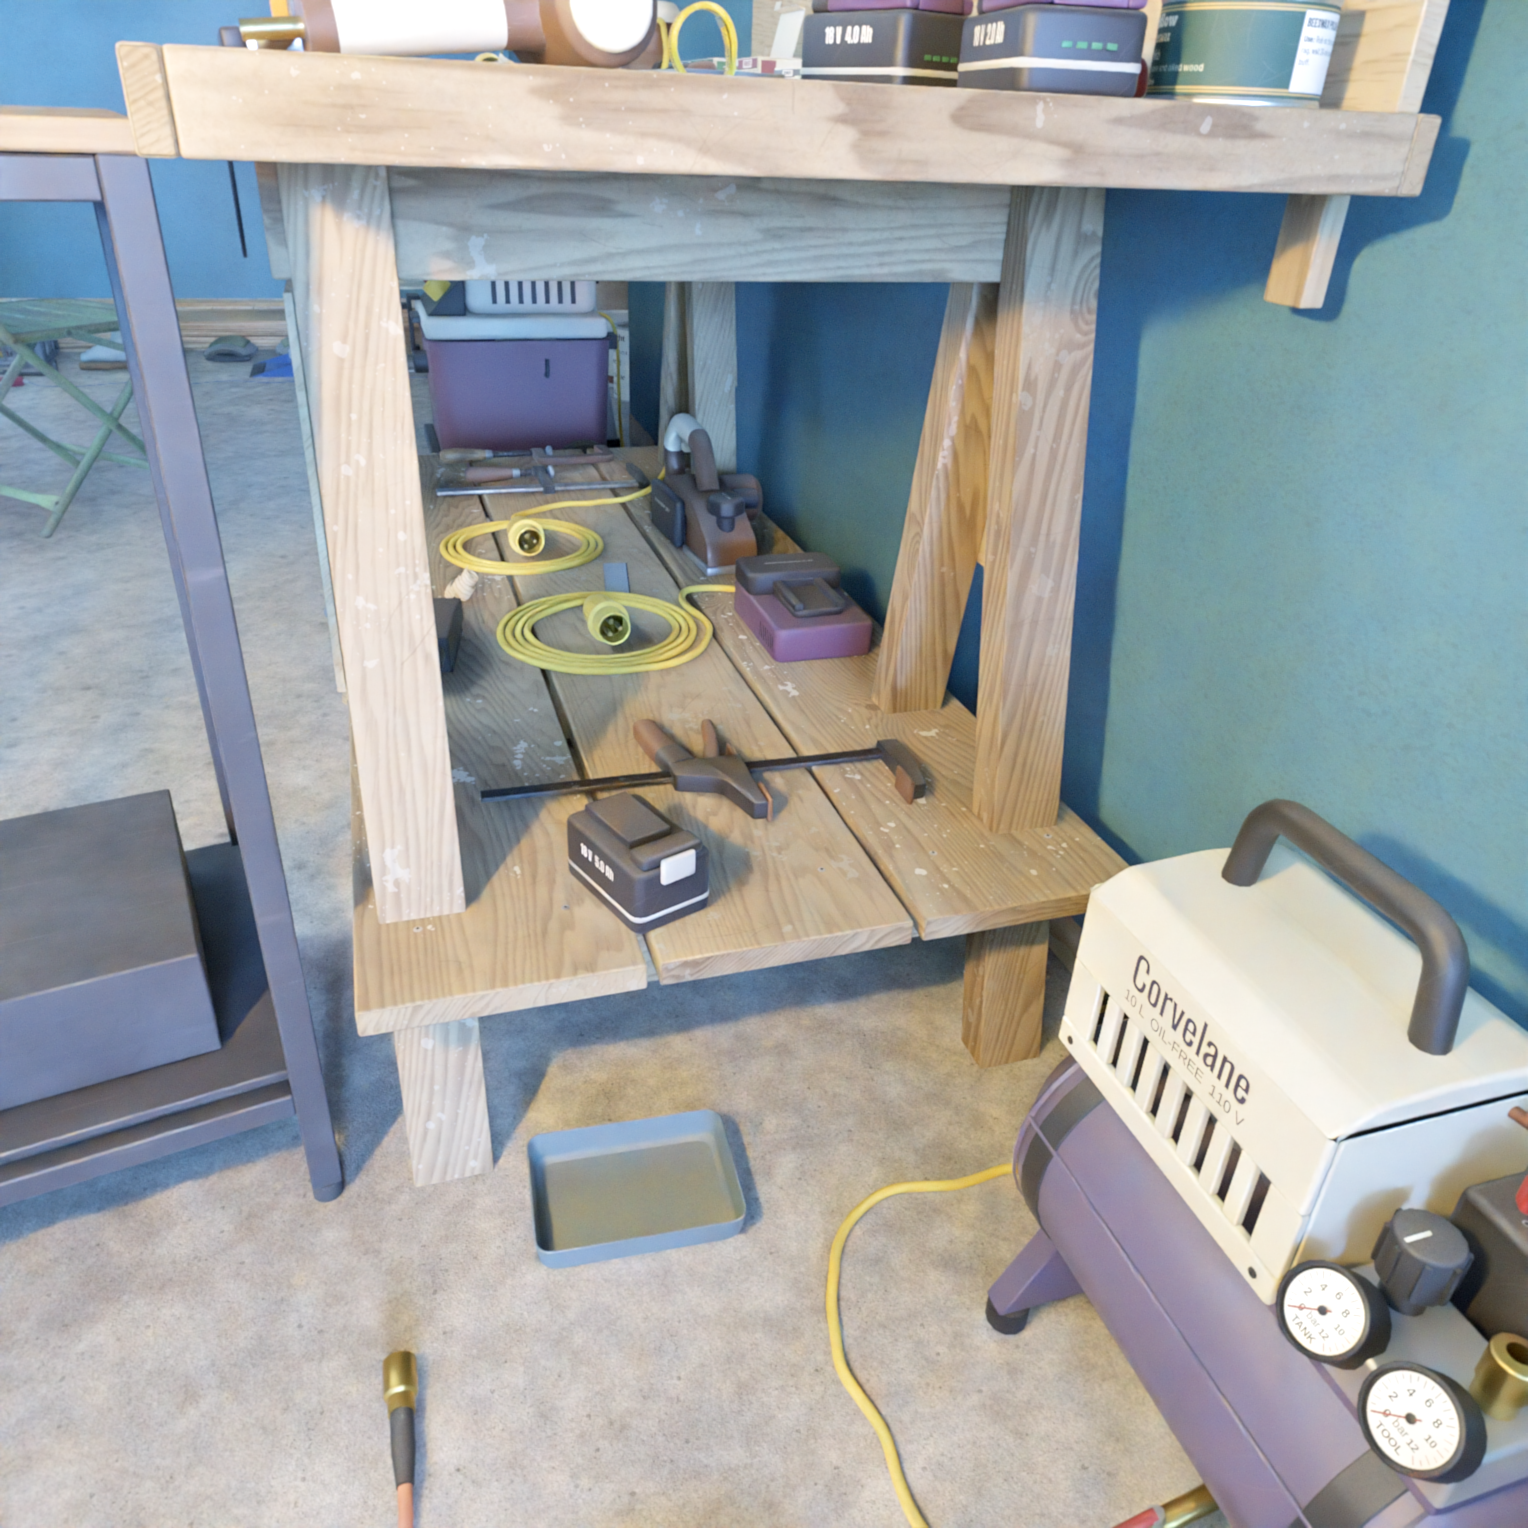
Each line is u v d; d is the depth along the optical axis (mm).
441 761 918
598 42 661
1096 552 1189
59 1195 1007
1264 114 660
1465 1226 613
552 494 2018
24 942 915
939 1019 1251
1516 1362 544
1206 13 684
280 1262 958
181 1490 799
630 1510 799
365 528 848
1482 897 799
